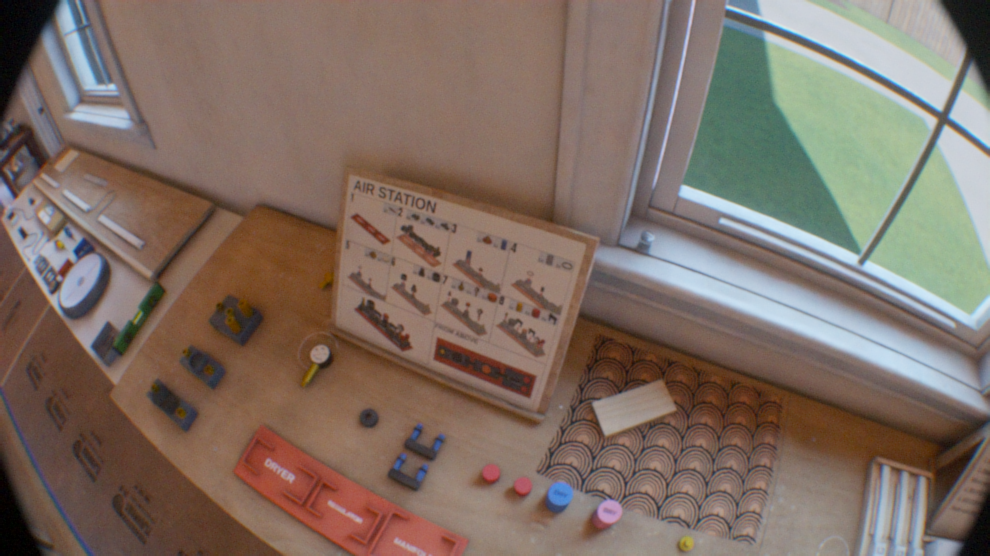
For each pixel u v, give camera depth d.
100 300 1.055
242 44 0.736
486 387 0.819
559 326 0.735
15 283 2.170
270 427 0.791
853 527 0.623
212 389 0.833
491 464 0.735
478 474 0.749
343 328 0.900
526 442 0.781
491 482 0.730
